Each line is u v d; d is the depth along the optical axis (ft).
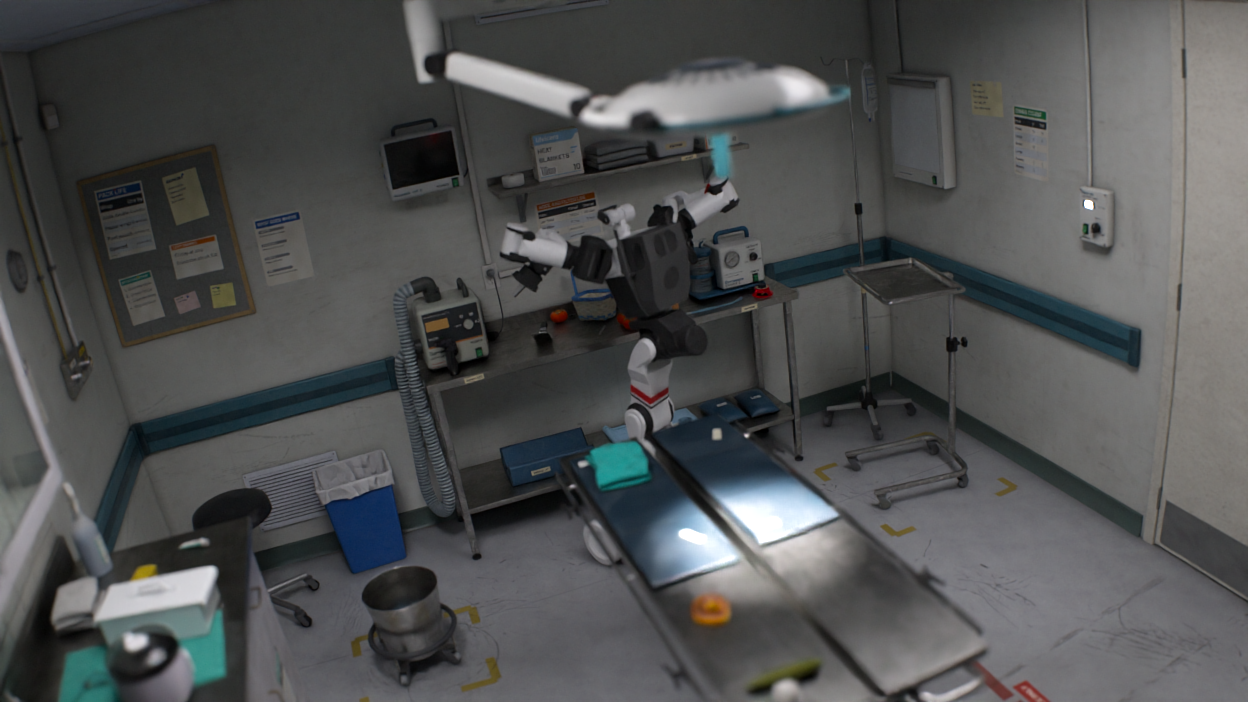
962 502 12.924
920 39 13.319
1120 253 10.634
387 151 12.111
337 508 12.986
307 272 12.783
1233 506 9.635
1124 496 11.510
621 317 13.371
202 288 12.288
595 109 6.786
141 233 11.761
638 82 13.532
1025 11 11.015
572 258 11.038
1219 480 9.793
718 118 5.881
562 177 13.039
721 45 13.766
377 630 11.373
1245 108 8.242
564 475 13.770
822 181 15.052
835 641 6.650
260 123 11.937
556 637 11.504
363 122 12.412
